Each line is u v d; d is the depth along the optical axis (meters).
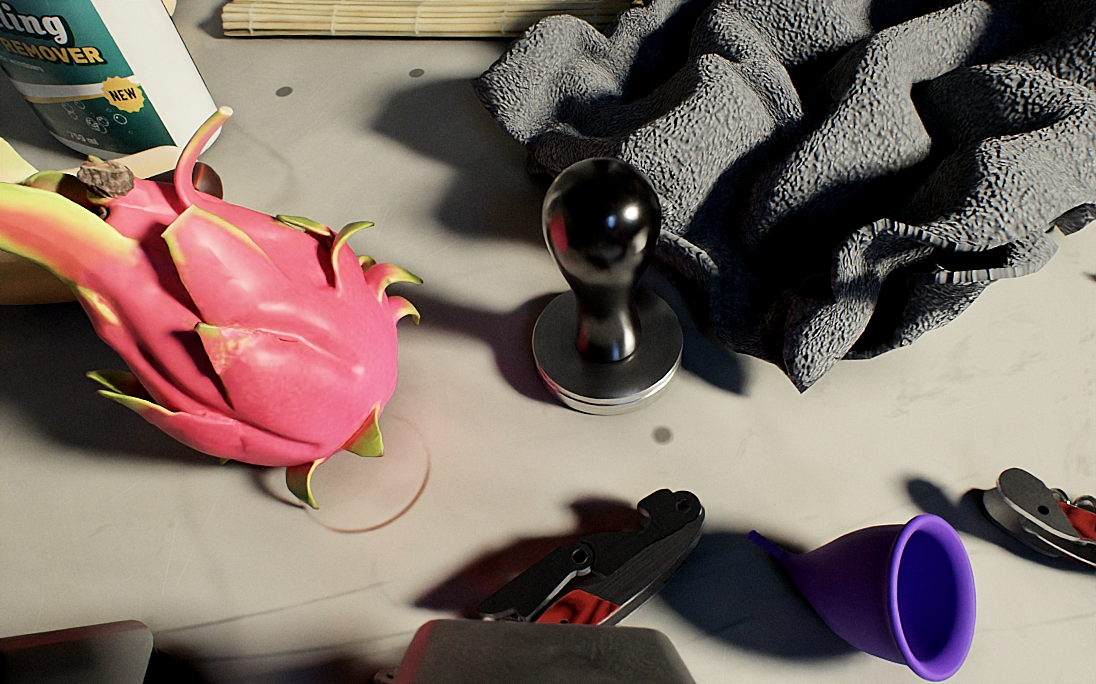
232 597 0.266
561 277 0.338
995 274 0.230
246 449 0.251
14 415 0.320
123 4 0.340
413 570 0.266
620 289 0.257
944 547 0.228
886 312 0.293
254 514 0.284
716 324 0.300
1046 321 0.303
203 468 0.297
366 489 0.286
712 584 0.254
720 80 0.299
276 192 0.388
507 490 0.281
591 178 0.236
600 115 0.346
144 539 0.282
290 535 0.278
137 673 0.177
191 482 0.294
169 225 0.235
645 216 0.236
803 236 0.304
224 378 0.230
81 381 0.327
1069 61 0.300
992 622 0.240
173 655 0.252
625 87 0.378
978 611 0.242
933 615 0.232
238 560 0.274
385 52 0.452
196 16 0.494
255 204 0.384
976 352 0.298
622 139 0.296
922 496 0.266
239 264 0.228
